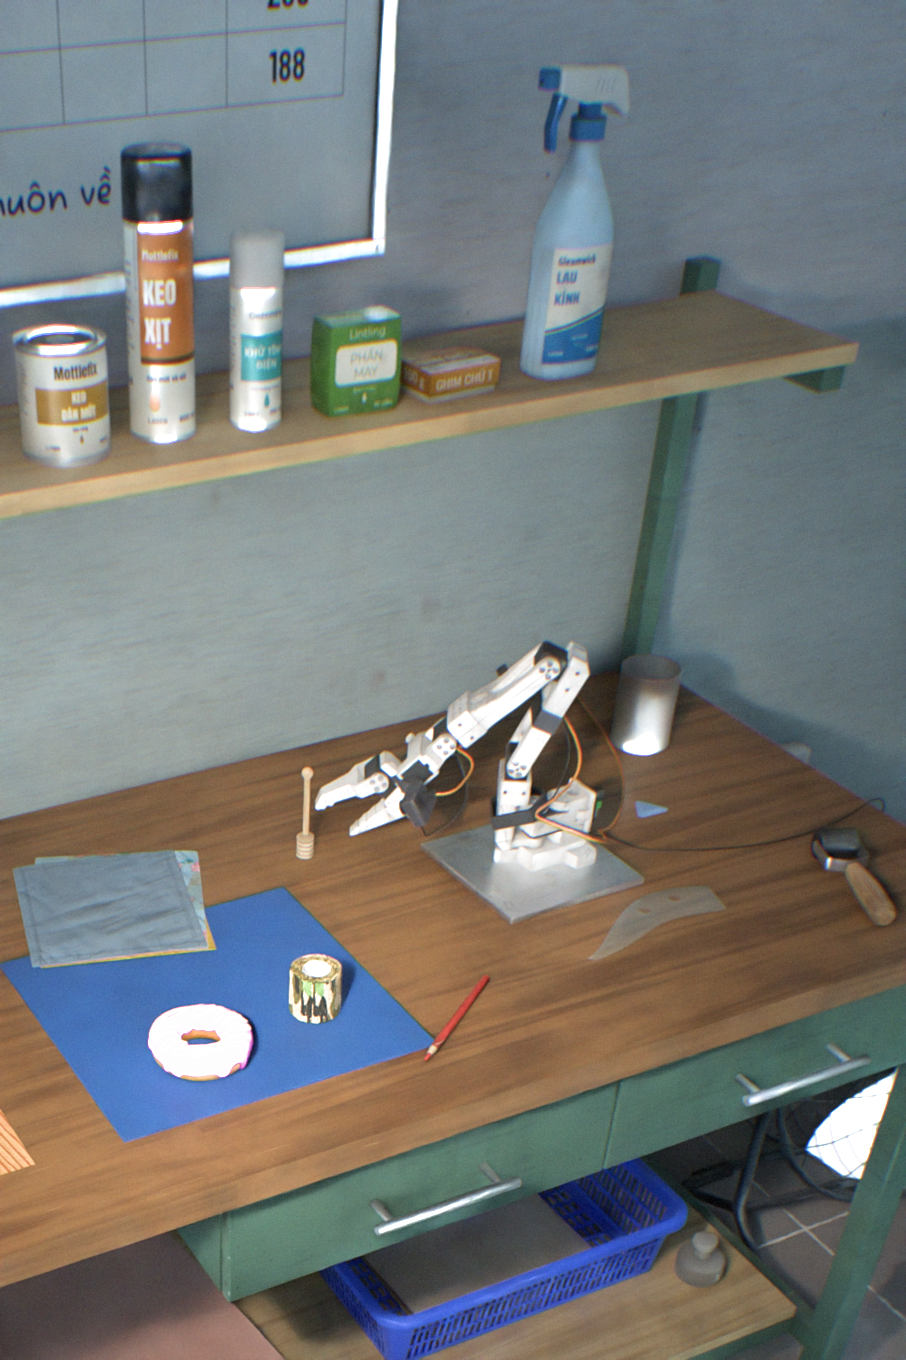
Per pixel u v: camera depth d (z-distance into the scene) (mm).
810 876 1933
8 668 1948
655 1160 2638
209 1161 1575
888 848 1976
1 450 1601
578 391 1714
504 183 1852
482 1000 1760
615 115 1860
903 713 2676
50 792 2075
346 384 1640
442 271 1883
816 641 2493
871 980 1804
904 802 2814
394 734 2195
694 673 2425
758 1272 2428
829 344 1823
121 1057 1688
